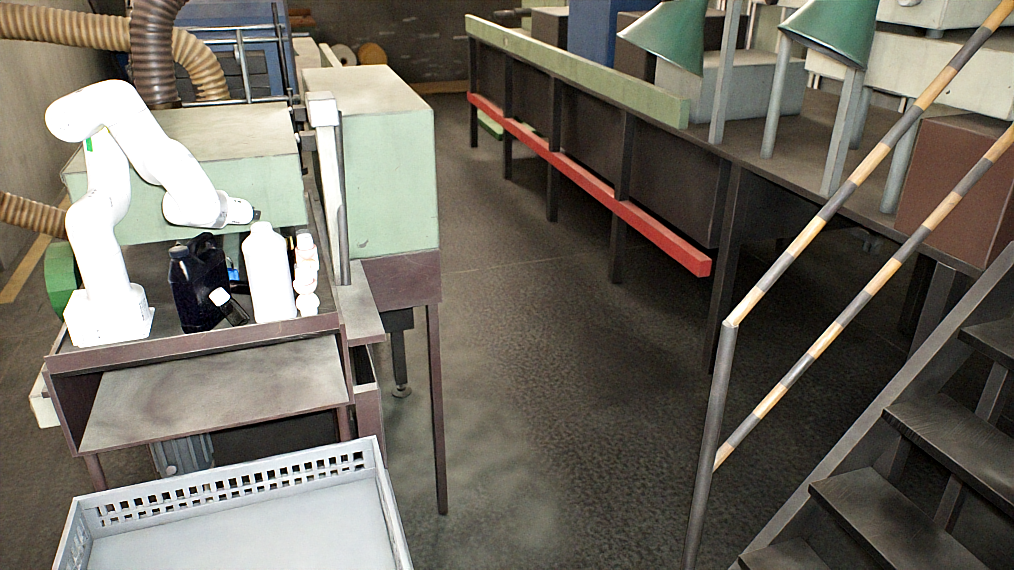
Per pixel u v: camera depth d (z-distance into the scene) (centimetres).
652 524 233.4
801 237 136.9
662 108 315.2
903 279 397.5
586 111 415.3
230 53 265.1
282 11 283.5
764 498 244.1
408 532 230.0
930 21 185.3
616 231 378.2
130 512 141.8
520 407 290.3
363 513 148.1
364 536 142.5
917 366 166.6
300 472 151.7
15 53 474.5
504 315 359.4
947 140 183.4
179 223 134.1
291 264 159.8
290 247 158.2
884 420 169.9
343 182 162.9
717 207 306.3
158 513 144.5
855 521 159.8
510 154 546.5
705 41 352.2
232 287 157.9
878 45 205.6
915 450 266.8
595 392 299.8
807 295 379.8
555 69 425.5
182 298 138.8
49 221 267.4
